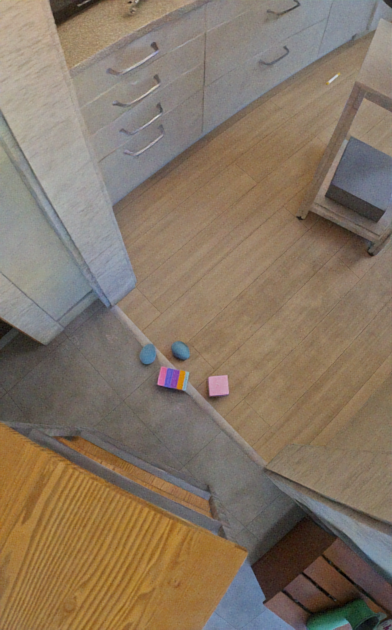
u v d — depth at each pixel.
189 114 1.627
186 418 1.657
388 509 0.567
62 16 1.017
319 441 1.633
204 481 1.594
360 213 1.719
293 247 1.844
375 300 1.785
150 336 1.741
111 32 1.031
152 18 1.047
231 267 1.818
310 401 1.675
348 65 2.152
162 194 1.907
